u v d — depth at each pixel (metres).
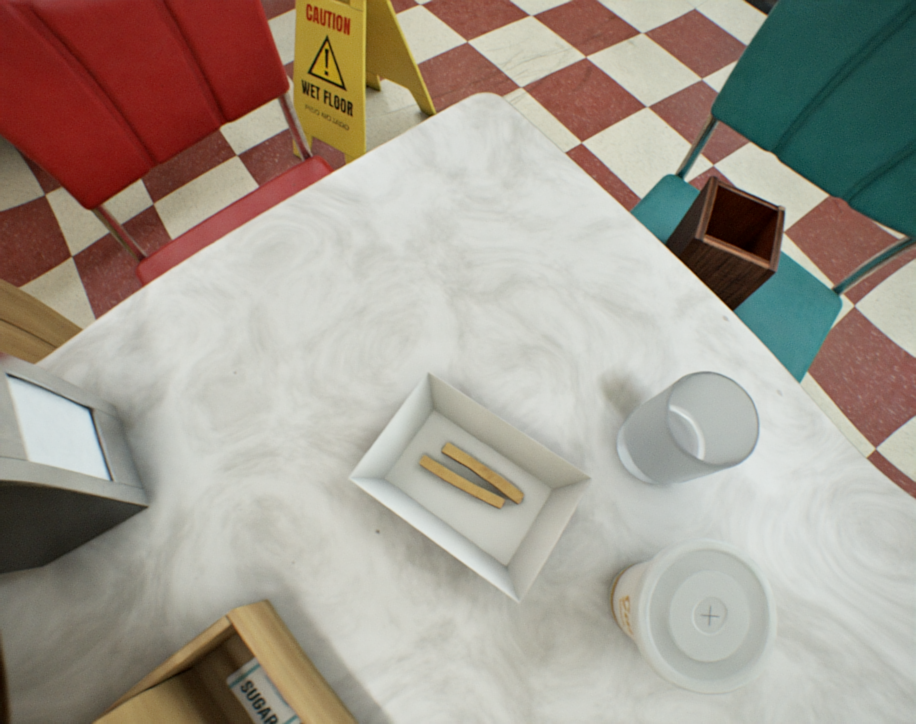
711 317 0.474
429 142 0.550
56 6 0.526
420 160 0.541
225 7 0.597
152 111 0.633
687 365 0.457
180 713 0.310
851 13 0.572
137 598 0.385
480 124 0.559
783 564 0.394
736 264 0.635
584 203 0.521
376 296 0.483
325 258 0.498
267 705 0.350
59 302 1.333
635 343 0.465
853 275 0.754
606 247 0.502
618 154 1.505
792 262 0.804
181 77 0.626
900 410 1.218
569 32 1.715
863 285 1.351
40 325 0.732
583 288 0.485
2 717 0.382
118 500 0.364
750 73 0.652
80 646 0.372
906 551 0.398
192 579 0.392
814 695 0.361
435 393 0.426
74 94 0.567
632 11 1.774
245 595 0.388
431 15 1.747
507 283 0.488
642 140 1.526
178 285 0.487
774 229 0.638
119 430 0.418
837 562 0.394
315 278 0.490
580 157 1.499
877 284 1.352
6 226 1.427
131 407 0.443
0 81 0.539
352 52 1.137
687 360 0.459
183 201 1.448
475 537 0.404
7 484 0.263
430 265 0.495
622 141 1.524
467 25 1.724
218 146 1.523
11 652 0.373
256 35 0.648
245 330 0.470
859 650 0.372
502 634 0.380
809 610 0.381
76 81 0.561
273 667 0.309
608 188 1.458
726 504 0.413
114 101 0.596
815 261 1.378
